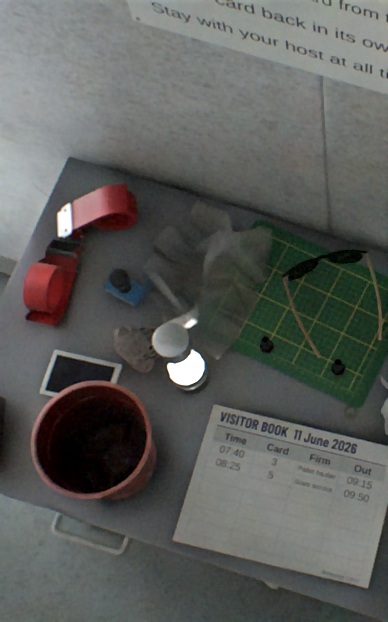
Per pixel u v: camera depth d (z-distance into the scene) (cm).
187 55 128.6
